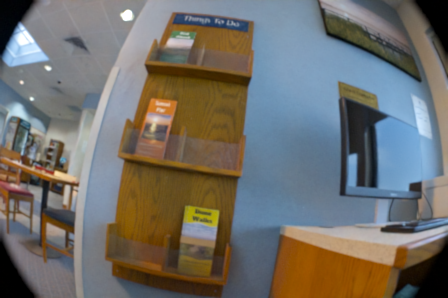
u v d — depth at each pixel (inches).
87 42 102.16
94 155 29.51
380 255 9.56
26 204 101.15
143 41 35.01
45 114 246.03
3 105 146.29
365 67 38.67
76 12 75.23
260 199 30.23
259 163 31.44
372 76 38.31
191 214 27.66
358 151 24.55
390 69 40.09
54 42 96.06
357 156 24.36
